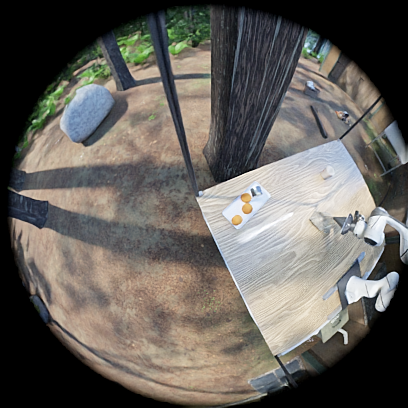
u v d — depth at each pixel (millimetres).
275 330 578
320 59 3476
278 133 1834
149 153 1725
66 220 1475
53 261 1286
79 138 1623
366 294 405
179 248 1423
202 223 1492
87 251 1376
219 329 1180
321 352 797
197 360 1038
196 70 2402
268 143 1774
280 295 642
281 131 1848
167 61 135
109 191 1588
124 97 2168
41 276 1169
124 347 1029
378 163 1840
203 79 2251
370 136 2102
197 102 2004
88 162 1726
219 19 274
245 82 552
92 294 1223
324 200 787
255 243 723
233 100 677
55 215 1490
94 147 1804
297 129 1882
